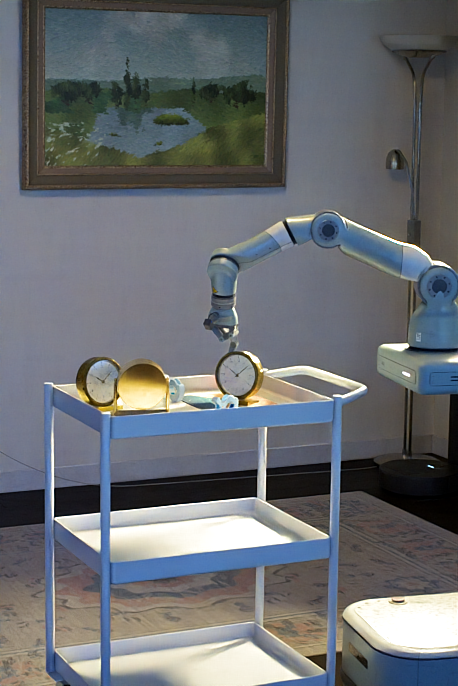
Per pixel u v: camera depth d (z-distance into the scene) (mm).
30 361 6088
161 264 6262
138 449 6335
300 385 6608
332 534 3666
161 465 6374
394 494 6164
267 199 6420
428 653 3663
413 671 3665
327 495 6115
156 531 3843
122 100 6049
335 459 3637
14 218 5979
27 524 5652
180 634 3996
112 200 6136
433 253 6793
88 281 6142
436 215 6772
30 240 6019
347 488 6253
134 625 4549
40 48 5867
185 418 3459
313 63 6420
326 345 6634
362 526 5665
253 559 3582
